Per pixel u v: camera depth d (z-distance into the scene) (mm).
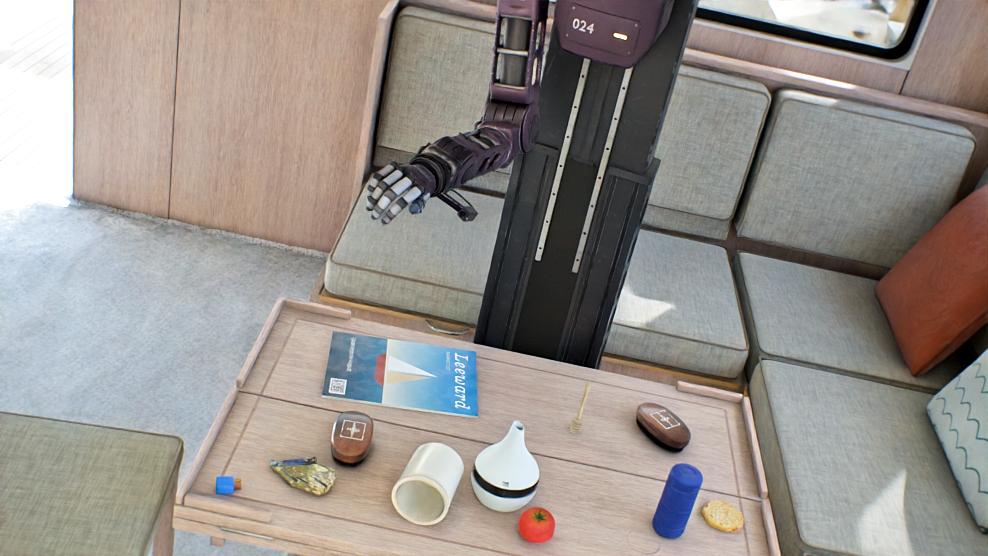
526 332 2267
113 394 2658
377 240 2644
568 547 1738
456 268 2602
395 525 1705
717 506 1880
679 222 3045
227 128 3259
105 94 3240
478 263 2644
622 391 2148
